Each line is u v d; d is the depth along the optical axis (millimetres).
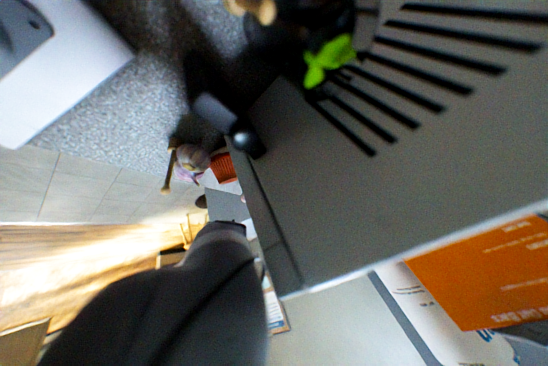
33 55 118
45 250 1552
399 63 115
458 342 216
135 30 136
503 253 167
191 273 97
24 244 1376
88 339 63
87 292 3058
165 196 1610
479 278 173
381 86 118
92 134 188
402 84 110
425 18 114
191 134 240
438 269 193
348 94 134
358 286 1156
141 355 63
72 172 1027
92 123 179
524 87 76
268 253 136
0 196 971
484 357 201
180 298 80
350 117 127
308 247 117
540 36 78
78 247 1731
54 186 1056
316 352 1194
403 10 126
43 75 128
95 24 118
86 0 114
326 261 107
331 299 1235
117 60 138
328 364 1131
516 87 78
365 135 115
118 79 157
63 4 107
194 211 2114
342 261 101
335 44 91
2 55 104
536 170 67
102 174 1125
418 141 95
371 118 116
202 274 97
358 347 1062
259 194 164
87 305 75
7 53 107
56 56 123
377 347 1009
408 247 85
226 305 80
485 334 210
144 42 144
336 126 132
